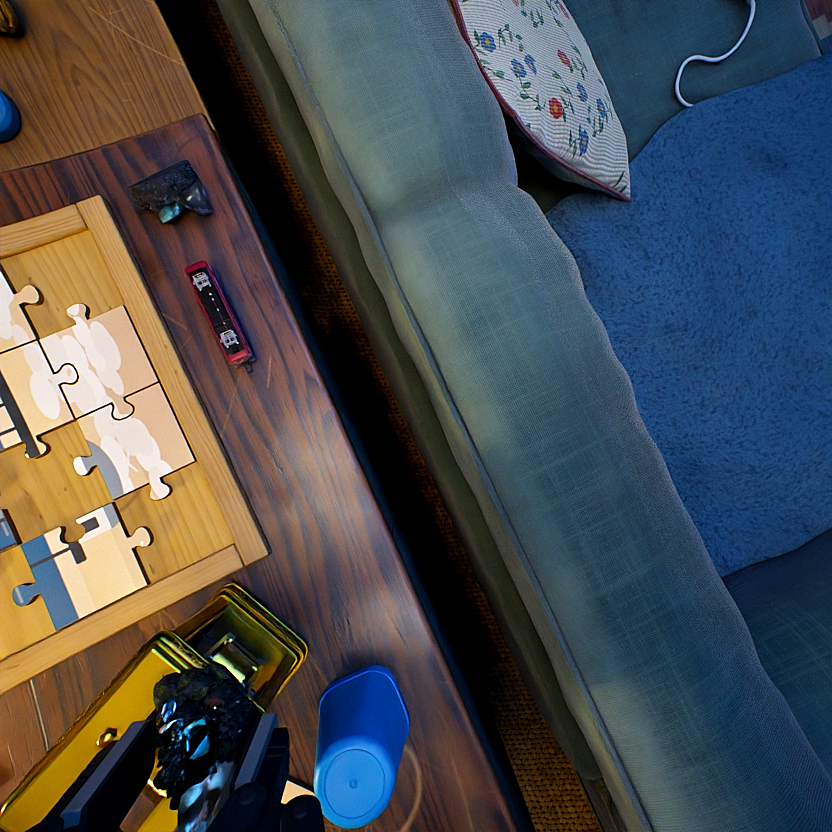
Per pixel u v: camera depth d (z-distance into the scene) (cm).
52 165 48.1
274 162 137.3
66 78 57.4
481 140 52.5
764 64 98.0
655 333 90.0
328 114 49.9
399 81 48.6
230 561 44.0
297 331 47.6
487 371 46.4
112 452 44.6
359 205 50.1
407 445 130.7
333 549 45.5
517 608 79.2
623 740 44.8
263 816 18.0
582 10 96.5
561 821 122.9
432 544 128.3
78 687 43.4
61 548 43.5
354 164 49.6
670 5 97.7
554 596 45.9
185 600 44.5
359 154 49.1
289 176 137.1
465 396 46.8
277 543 45.3
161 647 31.0
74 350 45.4
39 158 56.3
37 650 42.6
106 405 45.1
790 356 92.0
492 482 47.4
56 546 43.5
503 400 46.2
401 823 43.4
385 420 131.2
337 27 48.9
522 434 45.9
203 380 46.6
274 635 42.2
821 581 76.4
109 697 30.1
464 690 56.2
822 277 93.7
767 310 92.6
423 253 47.9
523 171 93.9
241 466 45.9
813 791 46.2
